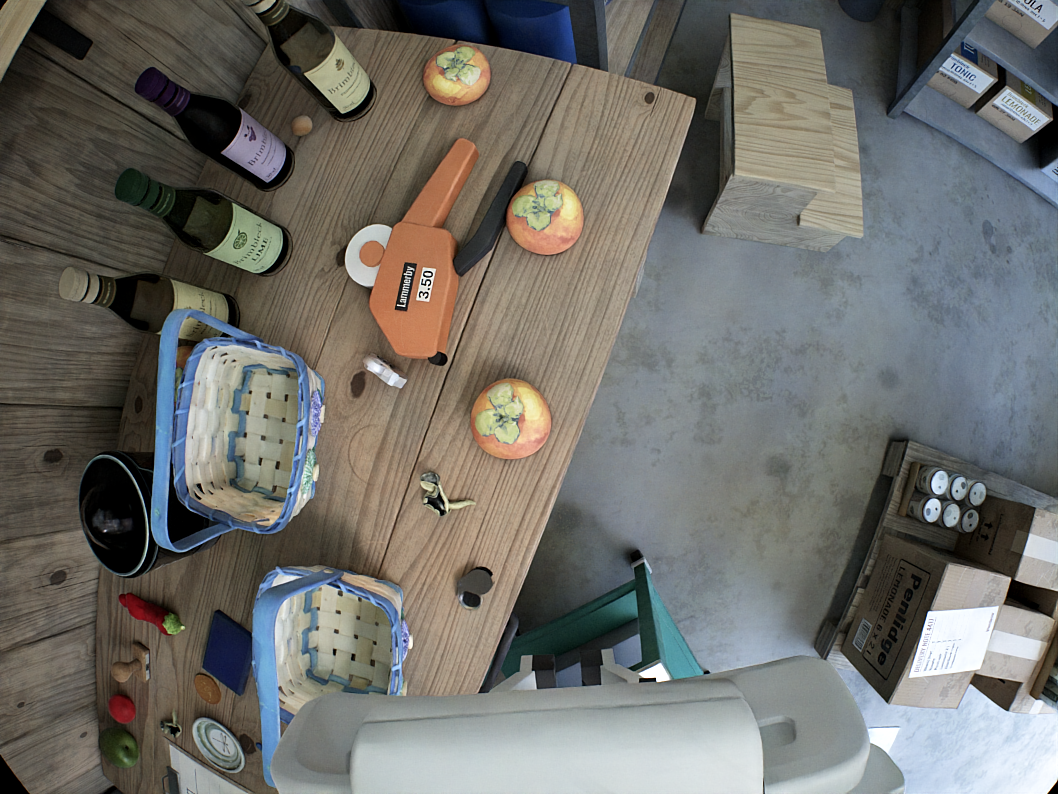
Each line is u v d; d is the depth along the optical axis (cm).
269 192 65.3
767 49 98.2
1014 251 129.6
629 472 142.8
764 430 138.8
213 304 58.9
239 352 57.0
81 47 38.4
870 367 135.6
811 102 96.6
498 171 61.5
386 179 63.2
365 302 62.7
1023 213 129.2
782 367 138.9
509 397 55.0
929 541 130.4
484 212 61.4
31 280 46.1
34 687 52.8
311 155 64.8
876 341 135.7
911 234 135.1
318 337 63.3
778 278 140.0
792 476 137.2
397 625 50.0
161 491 39.9
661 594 140.1
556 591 143.6
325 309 63.3
